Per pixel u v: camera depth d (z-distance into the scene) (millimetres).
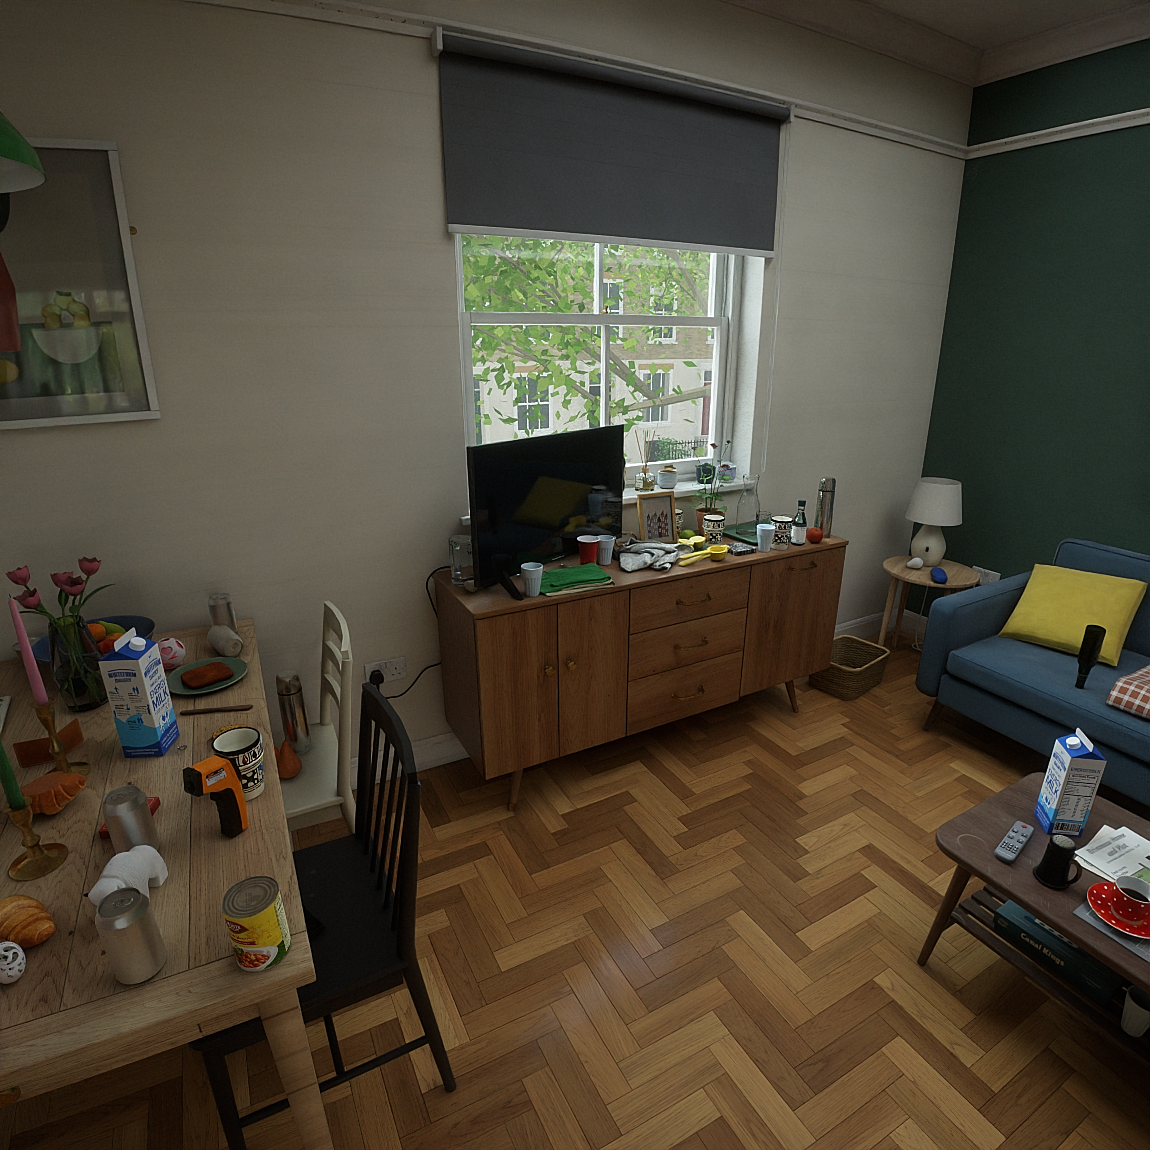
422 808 2312
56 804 1135
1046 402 2853
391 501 2180
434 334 2087
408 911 1190
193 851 1080
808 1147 1276
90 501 1773
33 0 1403
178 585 1944
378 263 1947
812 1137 1294
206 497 1912
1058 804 1521
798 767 2524
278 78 1688
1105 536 2725
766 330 2704
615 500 2432
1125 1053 1414
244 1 1590
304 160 1776
